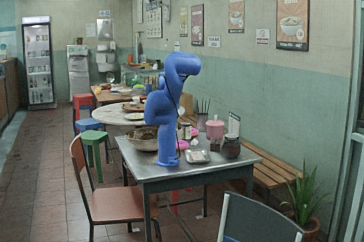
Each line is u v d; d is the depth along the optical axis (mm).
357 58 1732
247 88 2904
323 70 1988
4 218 2370
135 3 6776
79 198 2793
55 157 3769
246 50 2851
